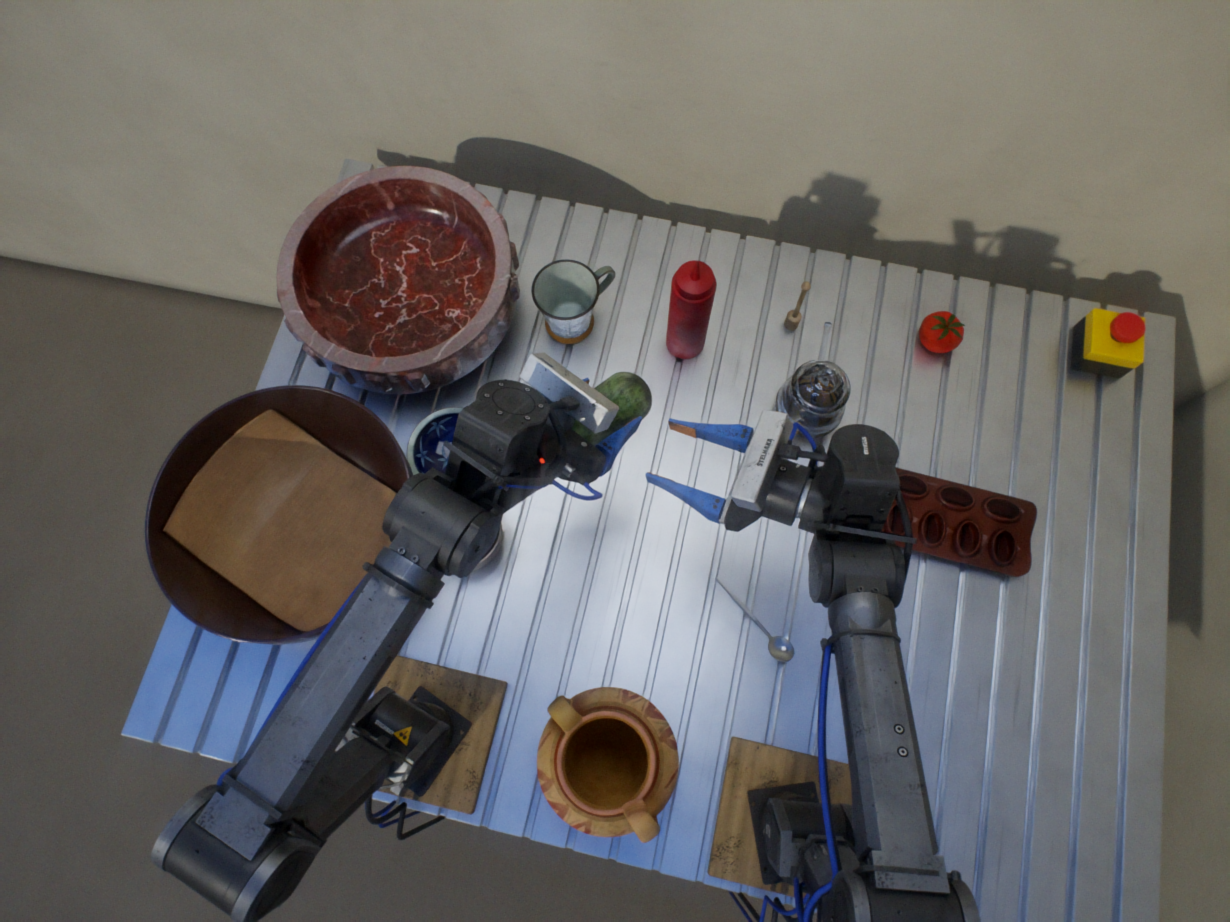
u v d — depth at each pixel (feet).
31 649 5.708
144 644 5.709
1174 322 3.783
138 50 3.911
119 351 6.396
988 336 3.804
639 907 5.175
